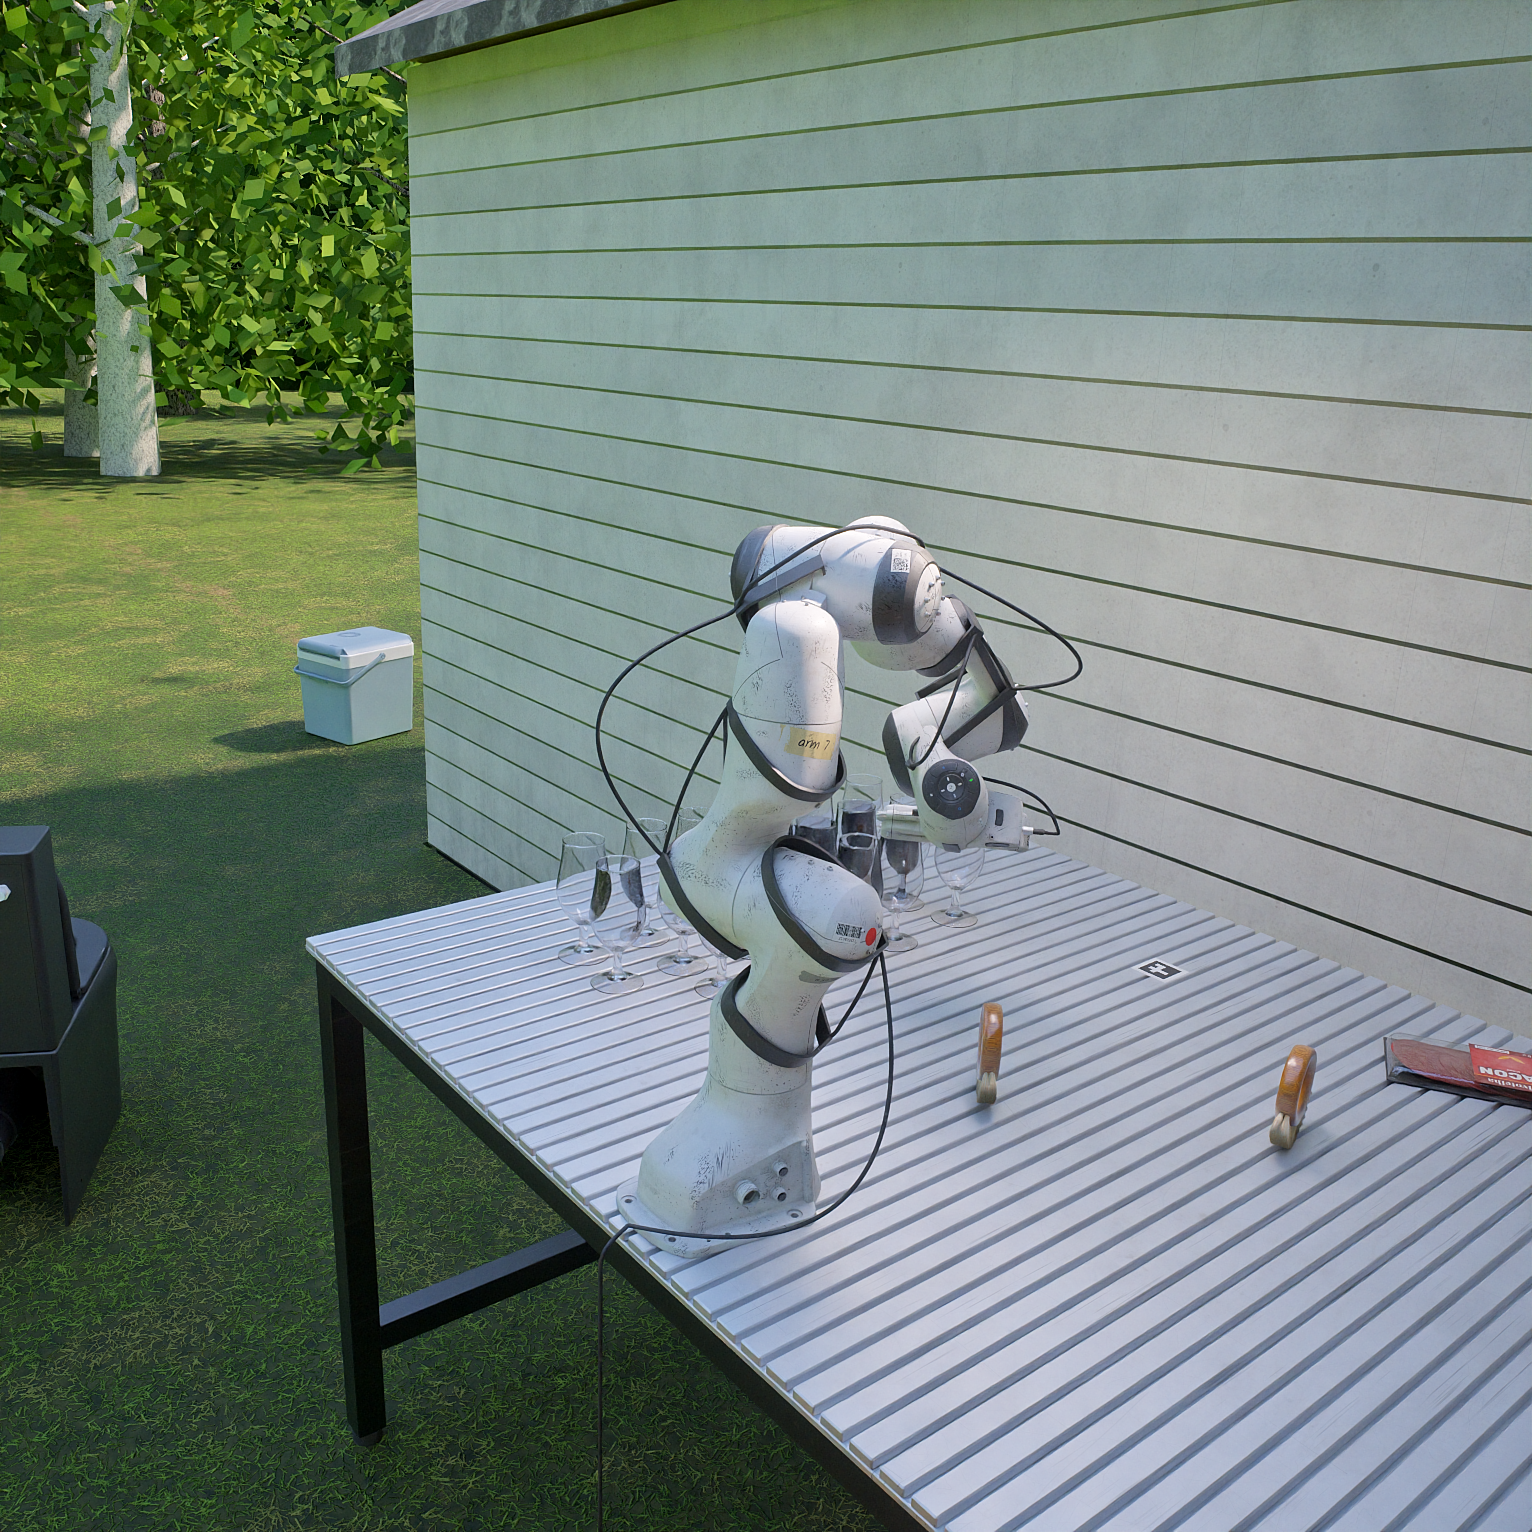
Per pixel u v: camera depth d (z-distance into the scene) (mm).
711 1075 1471
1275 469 2218
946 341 2712
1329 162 2067
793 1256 1412
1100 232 2400
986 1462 1160
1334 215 2075
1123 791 2553
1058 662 2623
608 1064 1765
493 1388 2463
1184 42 2218
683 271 3315
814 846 1428
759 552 1413
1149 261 2334
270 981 3910
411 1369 2498
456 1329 2603
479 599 4369
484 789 4546
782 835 1447
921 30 2634
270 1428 2347
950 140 2624
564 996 1934
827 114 2863
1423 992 2160
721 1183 1420
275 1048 3560
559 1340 2588
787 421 3111
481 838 4619
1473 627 2014
